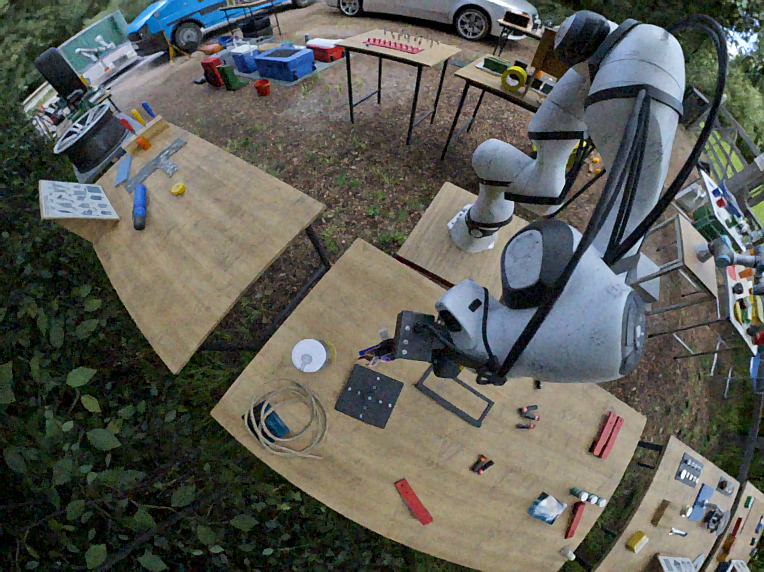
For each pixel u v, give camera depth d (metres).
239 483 0.729
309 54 2.242
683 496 0.295
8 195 0.670
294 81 2.375
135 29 2.291
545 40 0.731
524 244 0.215
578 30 0.178
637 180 0.142
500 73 1.146
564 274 0.121
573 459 0.444
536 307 0.188
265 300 1.376
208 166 0.812
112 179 0.819
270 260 0.659
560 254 0.179
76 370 0.376
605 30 0.154
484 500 0.419
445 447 0.481
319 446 0.480
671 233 1.663
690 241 0.839
